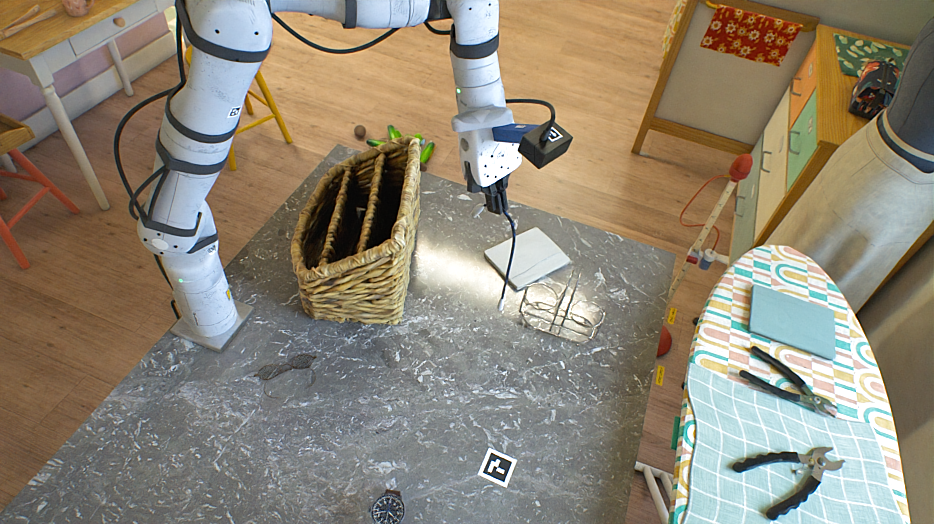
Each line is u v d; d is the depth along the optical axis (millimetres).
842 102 1980
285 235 1413
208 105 773
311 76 3268
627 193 2872
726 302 1266
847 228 1518
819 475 1015
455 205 1539
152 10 2337
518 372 1225
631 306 1372
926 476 1573
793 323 1226
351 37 3583
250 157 2778
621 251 1487
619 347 1292
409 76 3365
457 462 1087
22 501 975
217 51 705
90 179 2341
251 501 1008
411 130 3036
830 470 1023
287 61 3343
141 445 1052
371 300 1202
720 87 2709
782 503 974
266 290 1301
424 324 1282
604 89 3475
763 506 978
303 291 1200
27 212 2423
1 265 2239
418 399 1163
